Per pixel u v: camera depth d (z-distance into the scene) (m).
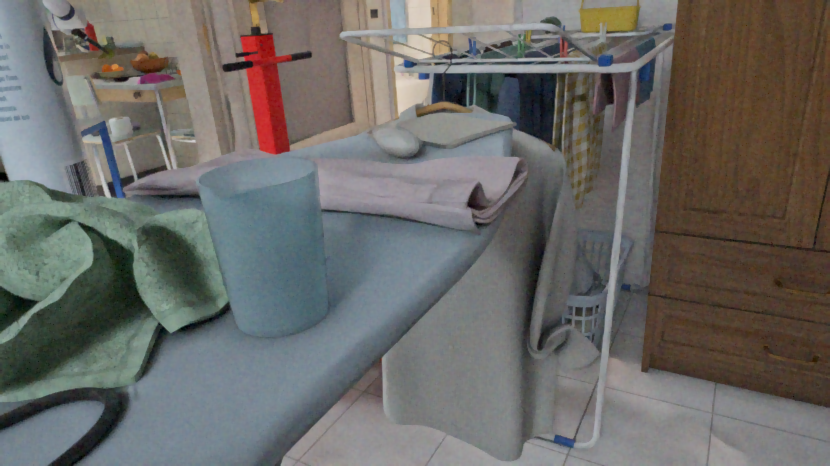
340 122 2.888
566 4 1.950
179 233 0.358
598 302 1.657
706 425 1.473
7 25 0.398
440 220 0.426
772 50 1.242
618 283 1.910
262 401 0.257
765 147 1.315
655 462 1.370
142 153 3.902
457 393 1.277
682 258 1.501
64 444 0.239
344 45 2.835
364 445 1.486
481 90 1.335
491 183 0.503
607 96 1.228
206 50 2.092
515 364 1.143
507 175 0.505
